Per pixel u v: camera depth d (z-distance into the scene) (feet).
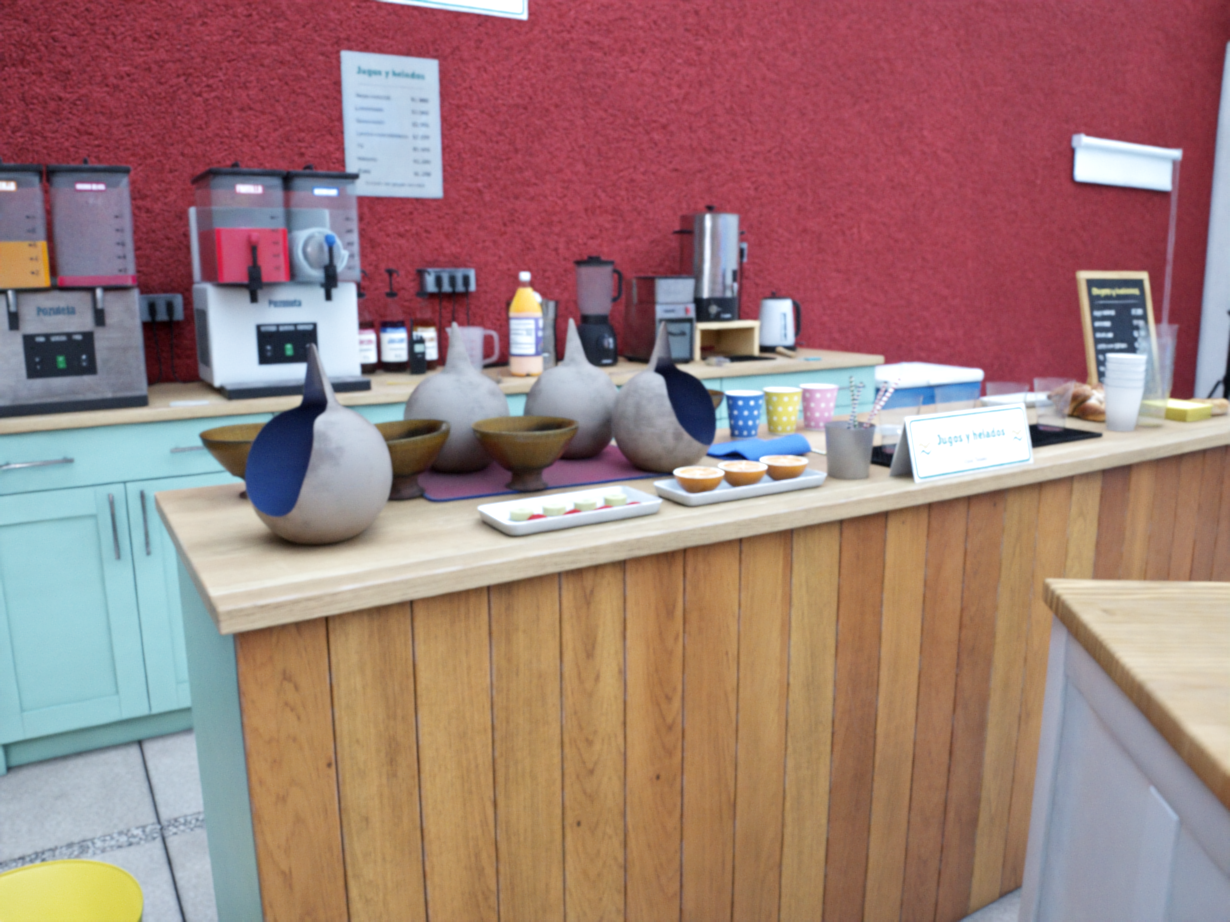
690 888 4.648
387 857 3.764
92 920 4.455
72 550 7.651
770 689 4.714
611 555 3.954
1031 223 16.069
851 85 13.534
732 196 12.768
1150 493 6.265
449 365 5.103
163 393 8.723
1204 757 2.177
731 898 4.812
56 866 4.415
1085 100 16.358
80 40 8.643
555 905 4.233
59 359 7.851
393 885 3.797
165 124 9.146
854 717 5.069
